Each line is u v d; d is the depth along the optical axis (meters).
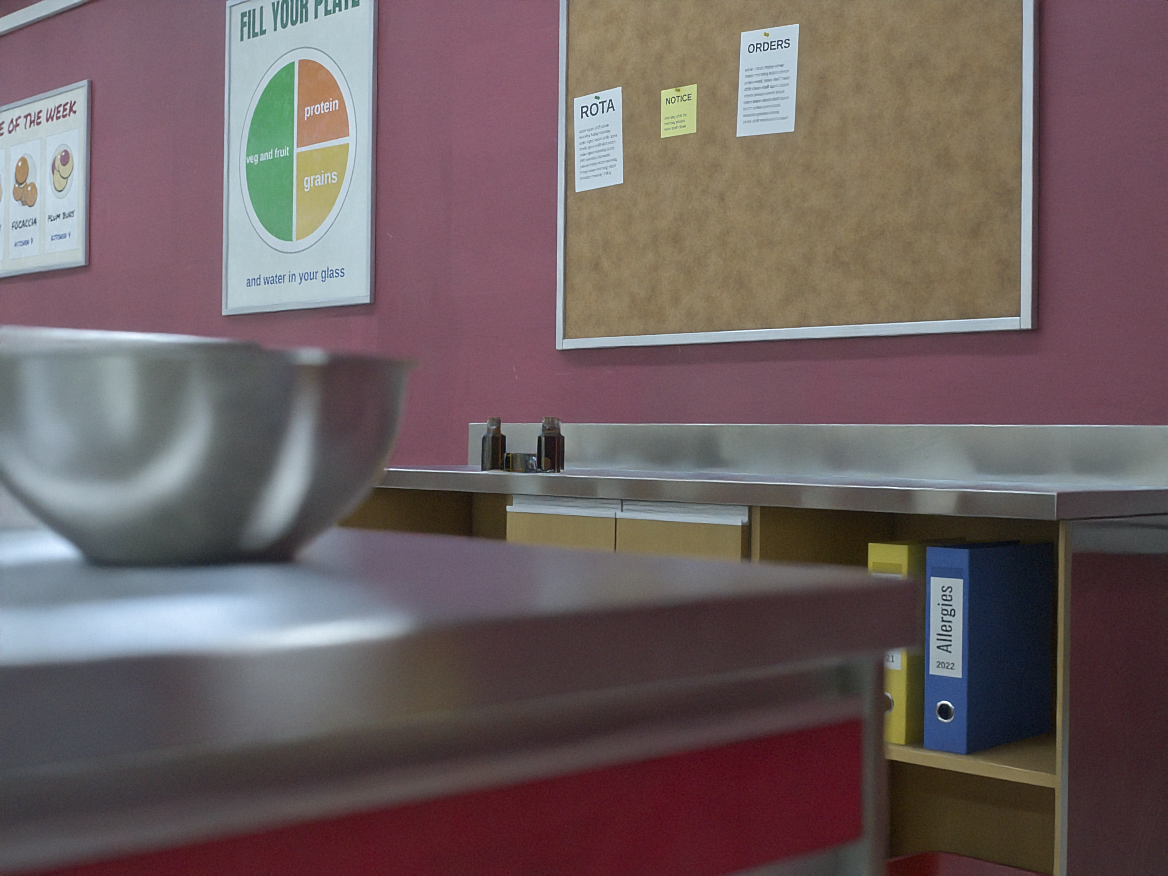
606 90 3.609
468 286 3.964
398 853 0.669
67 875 0.568
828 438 3.161
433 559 0.966
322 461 0.878
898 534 3.043
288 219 4.491
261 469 0.856
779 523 2.818
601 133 3.620
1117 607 2.437
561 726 0.754
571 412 3.705
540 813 0.723
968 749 2.560
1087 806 2.382
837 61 3.161
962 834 2.940
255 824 0.621
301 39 4.454
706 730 0.799
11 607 0.678
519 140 3.836
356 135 4.271
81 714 0.548
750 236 3.315
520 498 3.205
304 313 4.453
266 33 4.576
